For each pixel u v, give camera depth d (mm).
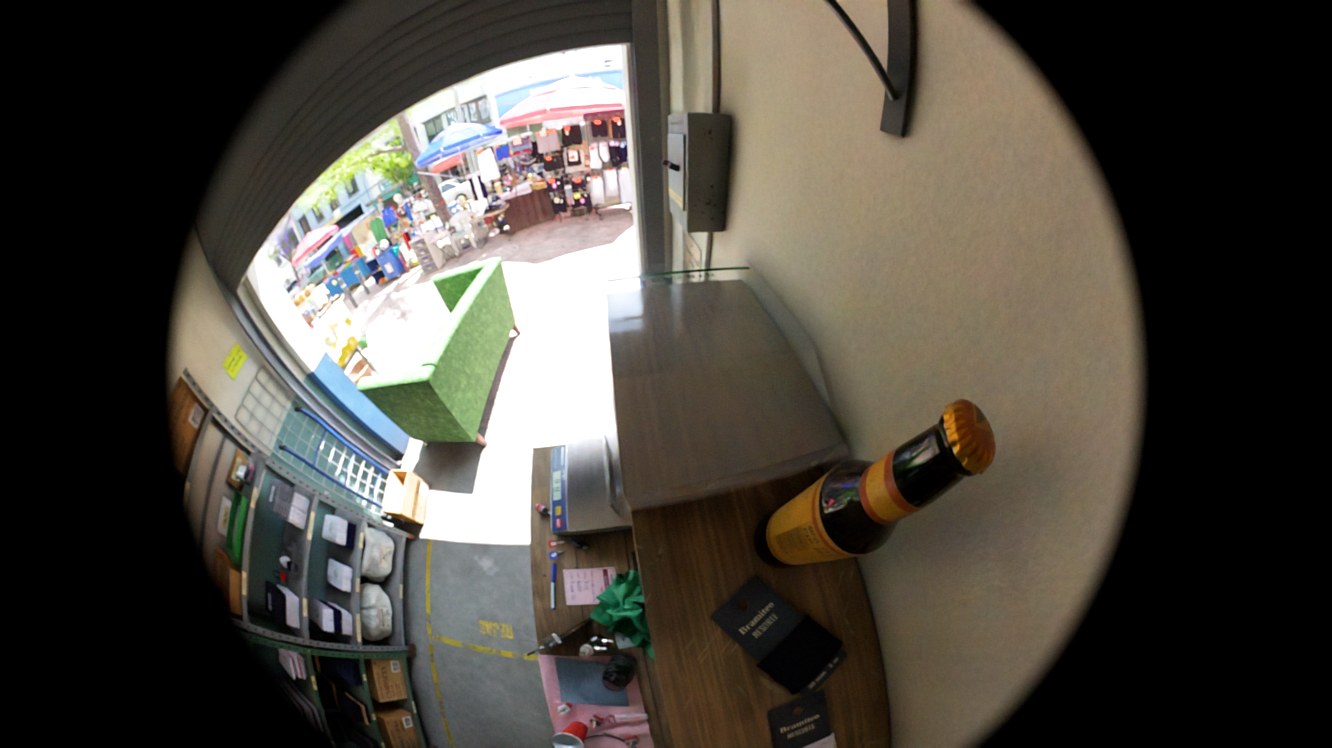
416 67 193
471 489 1609
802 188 228
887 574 159
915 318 141
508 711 632
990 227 61
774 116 216
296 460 656
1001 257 60
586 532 681
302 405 771
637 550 238
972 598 61
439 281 1969
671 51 401
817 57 110
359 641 397
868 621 156
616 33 302
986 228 64
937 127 62
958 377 109
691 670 156
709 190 399
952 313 108
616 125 3517
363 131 250
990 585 51
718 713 120
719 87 295
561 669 436
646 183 594
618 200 4812
